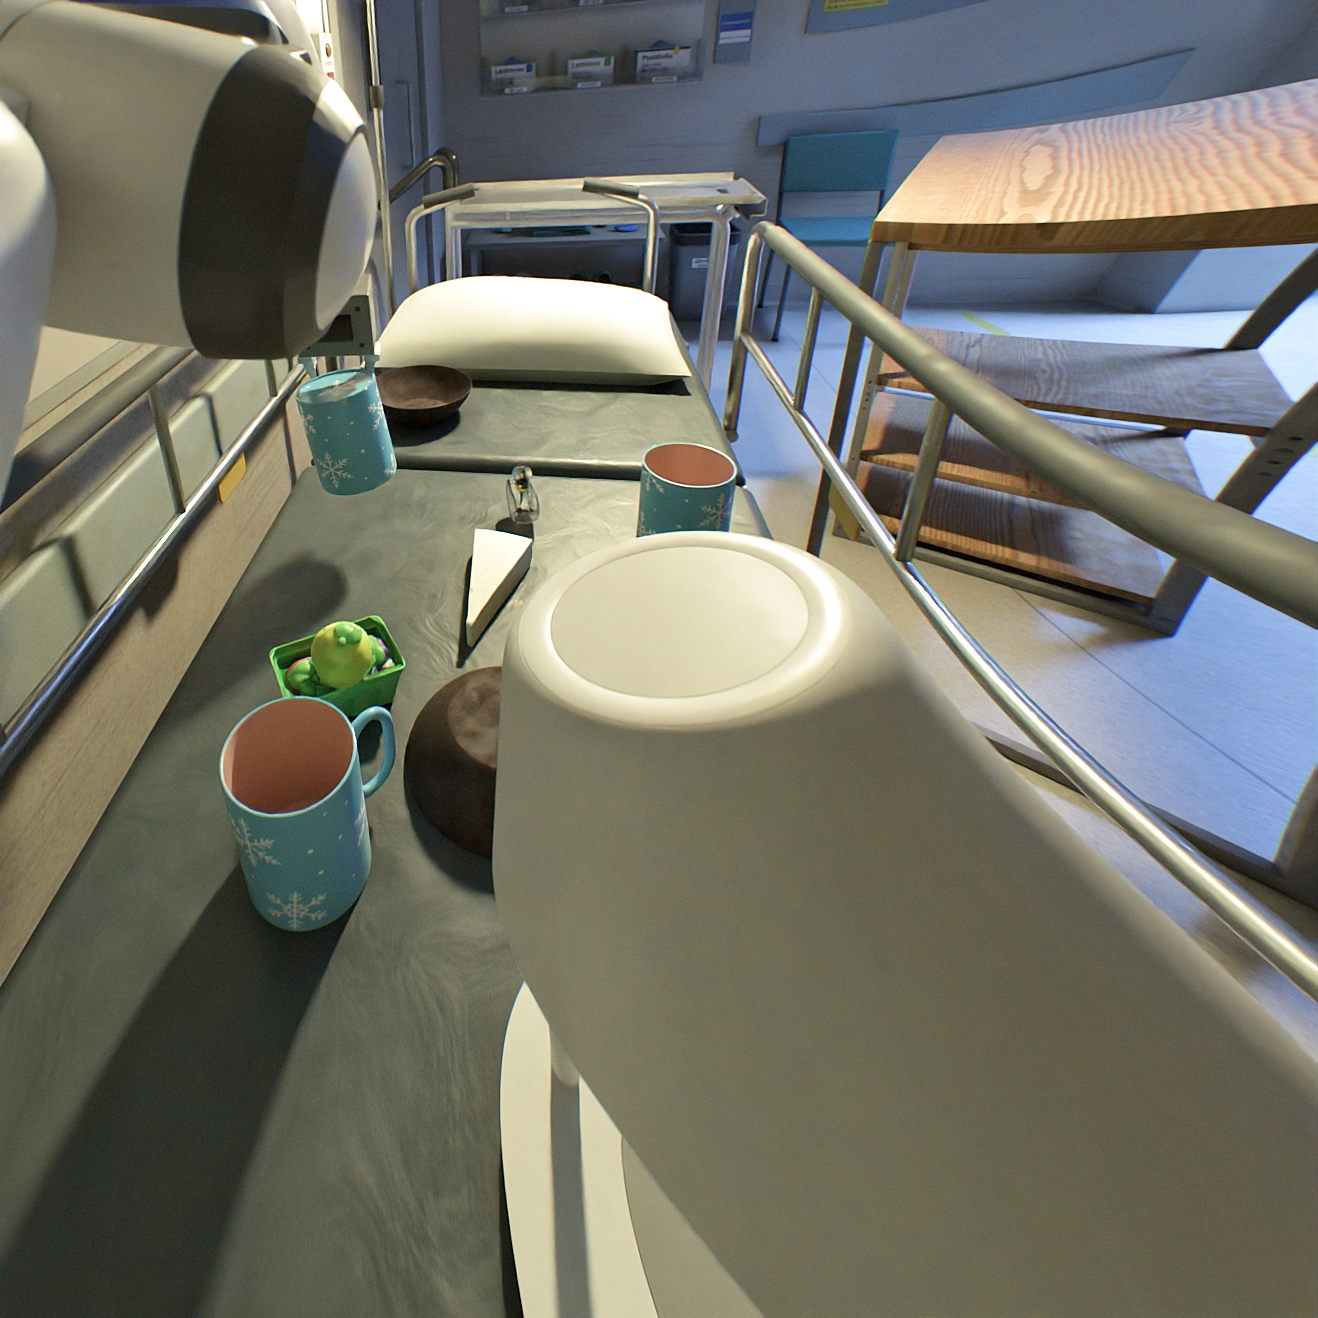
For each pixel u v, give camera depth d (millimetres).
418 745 600
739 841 204
